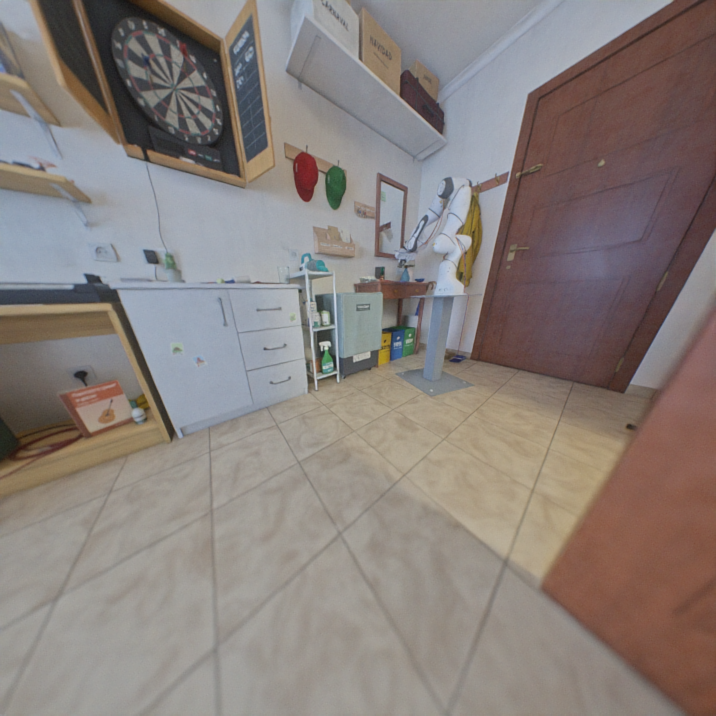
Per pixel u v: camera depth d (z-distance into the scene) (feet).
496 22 4.265
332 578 1.607
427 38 4.498
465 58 4.903
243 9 2.749
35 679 1.210
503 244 5.384
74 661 1.267
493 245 5.588
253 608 1.463
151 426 3.000
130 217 3.137
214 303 3.047
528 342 5.430
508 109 4.778
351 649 1.281
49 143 2.519
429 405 4.057
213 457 2.879
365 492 2.301
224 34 3.236
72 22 2.207
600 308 4.311
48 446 2.624
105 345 3.333
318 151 4.571
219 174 3.454
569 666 1.202
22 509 2.223
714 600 0.889
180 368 3.000
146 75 2.795
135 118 2.900
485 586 1.538
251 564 1.706
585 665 1.203
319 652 1.274
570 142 4.158
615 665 1.200
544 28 4.109
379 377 5.513
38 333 2.797
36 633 1.380
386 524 1.974
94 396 2.747
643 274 3.807
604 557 1.162
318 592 1.533
